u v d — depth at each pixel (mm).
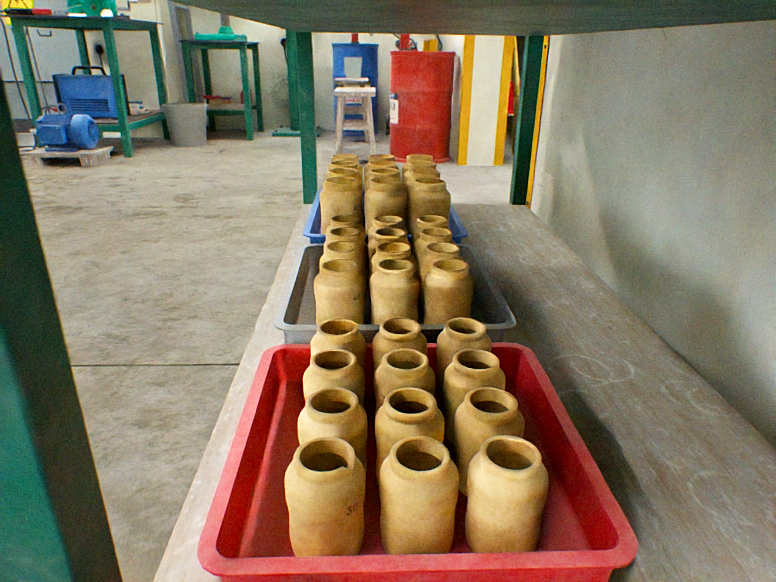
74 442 269
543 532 522
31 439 237
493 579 455
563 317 952
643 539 520
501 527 459
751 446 646
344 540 463
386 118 4137
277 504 550
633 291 1092
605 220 1219
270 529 521
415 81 3005
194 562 490
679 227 931
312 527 452
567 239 1449
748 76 763
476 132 3083
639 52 1066
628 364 812
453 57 3059
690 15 588
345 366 633
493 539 466
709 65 849
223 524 468
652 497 570
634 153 1087
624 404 719
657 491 577
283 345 745
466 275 824
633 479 593
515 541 464
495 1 457
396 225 1034
